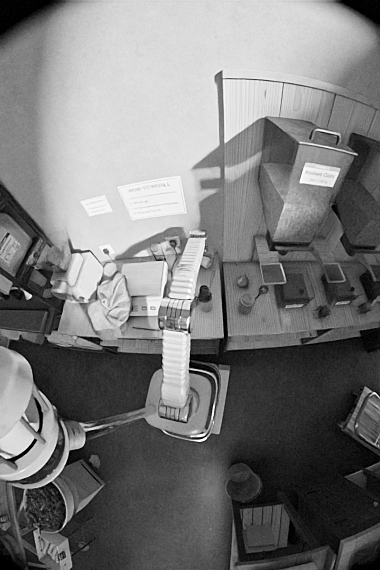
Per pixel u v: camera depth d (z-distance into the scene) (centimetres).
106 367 174.7
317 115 38.7
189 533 88.5
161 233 100.7
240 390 153.6
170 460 128.4
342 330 126.0
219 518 95.6
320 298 102.7
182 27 19.6
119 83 33.8
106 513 98.4
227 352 171.3
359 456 100.5
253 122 45.9
